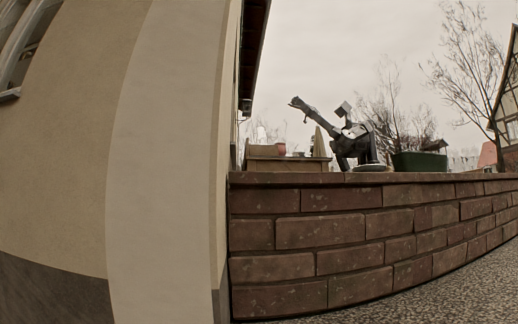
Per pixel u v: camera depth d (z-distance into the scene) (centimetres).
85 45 51.6
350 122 148.2
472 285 76.5
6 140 41.0
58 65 48.8
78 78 49.6
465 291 73.6
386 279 95.8
